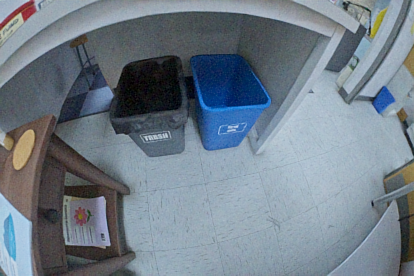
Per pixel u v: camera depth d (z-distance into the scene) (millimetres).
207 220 650
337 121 1048
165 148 722
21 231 85
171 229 616
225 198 709
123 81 574
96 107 968
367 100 1365
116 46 685
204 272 515
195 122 935
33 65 540
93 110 952
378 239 322
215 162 806
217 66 753
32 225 107
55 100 873
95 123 893
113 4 145
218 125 601
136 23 607
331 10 163
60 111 940
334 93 1275
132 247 547
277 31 470
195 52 859
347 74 1179
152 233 597
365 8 879
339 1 2019
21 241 75
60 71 899
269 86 632
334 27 214
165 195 700
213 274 511
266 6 192
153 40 726
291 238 597
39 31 109
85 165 363
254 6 193
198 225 635
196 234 612
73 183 665
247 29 688
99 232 438
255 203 699
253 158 829
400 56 553
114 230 463
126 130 484
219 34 773
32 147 170
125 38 662
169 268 514
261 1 183
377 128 1092
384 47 519
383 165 826
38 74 618
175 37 743
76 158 323
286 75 500
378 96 1201
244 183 753
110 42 649
